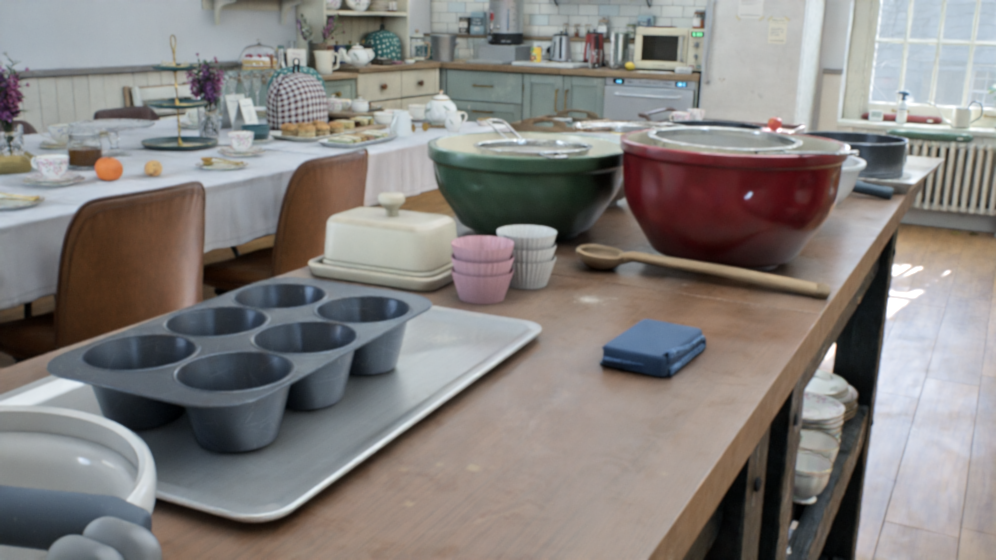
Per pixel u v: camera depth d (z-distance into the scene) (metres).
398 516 0.604
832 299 1.097
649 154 1.145
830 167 1.133
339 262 1.134
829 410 1.859
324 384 0.746
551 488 0.644
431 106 4.285
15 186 2.760
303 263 2.974
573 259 1.247
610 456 0.693
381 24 6.846
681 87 6.203
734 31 5.981
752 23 5.923
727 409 0.781
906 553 2.402
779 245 1.151
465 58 7.453
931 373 3.637
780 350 0.922
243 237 3.008
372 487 0.640
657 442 0.717
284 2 6.040
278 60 5.796
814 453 1.691
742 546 0.988
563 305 1.049
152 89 5.137
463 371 0.847
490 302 1.048
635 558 0.563
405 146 3.758
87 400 0.767
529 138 1.493
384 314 0.875
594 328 0.975
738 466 0.757
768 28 5.887
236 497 0.621
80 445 0.486
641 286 1.129
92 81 4.873
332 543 0.572
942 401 3.370
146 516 0.365
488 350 0.901
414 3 7.403
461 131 4.241
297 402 0.747
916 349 3.899
